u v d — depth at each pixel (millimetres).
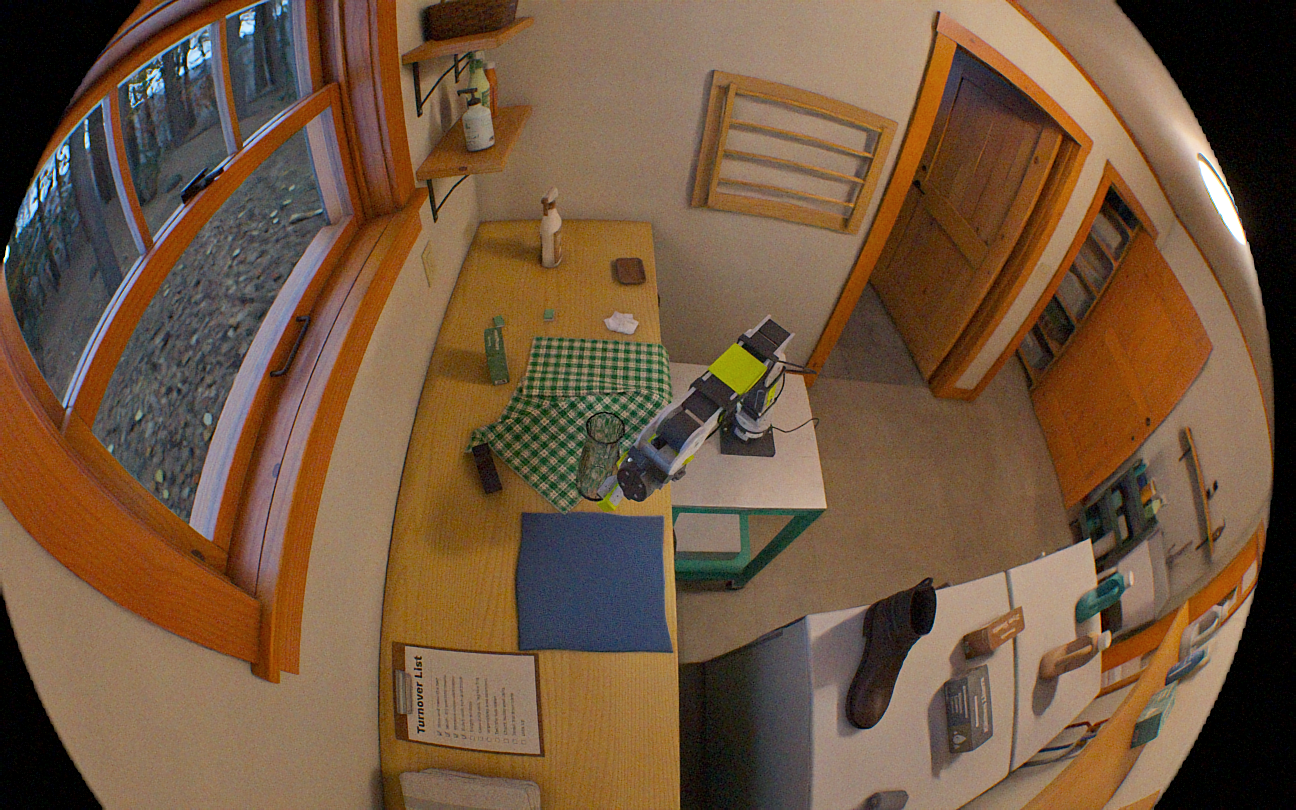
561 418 1151
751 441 1203
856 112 1137
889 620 759
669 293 1946
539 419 1135
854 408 2409
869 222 1558
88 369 161
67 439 126
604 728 793
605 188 1511
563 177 1463
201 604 296
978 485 2203
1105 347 1680
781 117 1226
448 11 617
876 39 865
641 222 1624
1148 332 1162
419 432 1111
